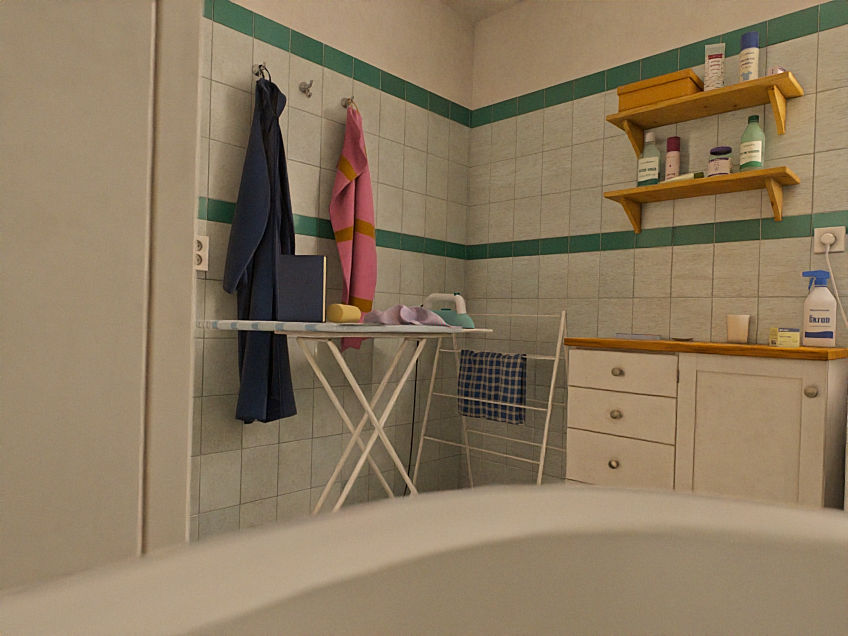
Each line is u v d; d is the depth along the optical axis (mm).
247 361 1925
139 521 237
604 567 163
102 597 110
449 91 2832
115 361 229
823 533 160
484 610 150
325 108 2289
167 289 244
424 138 2700
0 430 202
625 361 1962
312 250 2262
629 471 1946
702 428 1787
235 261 1919
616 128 2394
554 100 2606
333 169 2325
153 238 240
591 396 2049
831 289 1863
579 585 161
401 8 2586
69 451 218
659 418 1878
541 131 2652
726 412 1737
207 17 1932
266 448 2137
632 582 163
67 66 214
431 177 2741
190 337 252
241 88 2027
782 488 1631
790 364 1621
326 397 2330
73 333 218
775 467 1644
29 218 207
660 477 1872
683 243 2194
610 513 171
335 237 2235
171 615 107
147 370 241
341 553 136
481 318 2882
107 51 224
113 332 228
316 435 2299
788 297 1949
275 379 1955
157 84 240
